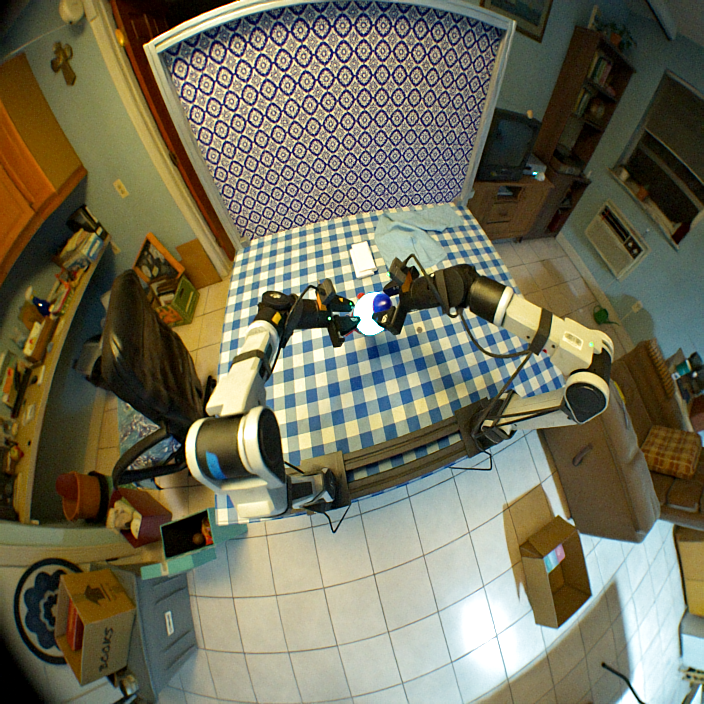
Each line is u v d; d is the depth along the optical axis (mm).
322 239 981
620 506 623
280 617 755
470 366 718
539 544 822
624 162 1274
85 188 683
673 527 742
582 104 1131
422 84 668
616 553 805
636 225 1278
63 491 425
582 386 211
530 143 1201
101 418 1060
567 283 1940
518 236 2004
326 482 375
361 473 561
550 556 834
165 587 574
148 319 594
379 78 625
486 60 612
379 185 981
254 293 829
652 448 647
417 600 846
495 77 644
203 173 629
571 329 238
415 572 919
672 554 636
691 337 889
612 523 652
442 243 996
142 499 806
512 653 643
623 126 1111
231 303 804
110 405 1133
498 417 373
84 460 792
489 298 298
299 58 508
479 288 309
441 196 1120
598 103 1122
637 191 1233
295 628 735
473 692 552
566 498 1049
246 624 699
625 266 1413
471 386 686
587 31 729
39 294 570
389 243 972
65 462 615
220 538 728
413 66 612
